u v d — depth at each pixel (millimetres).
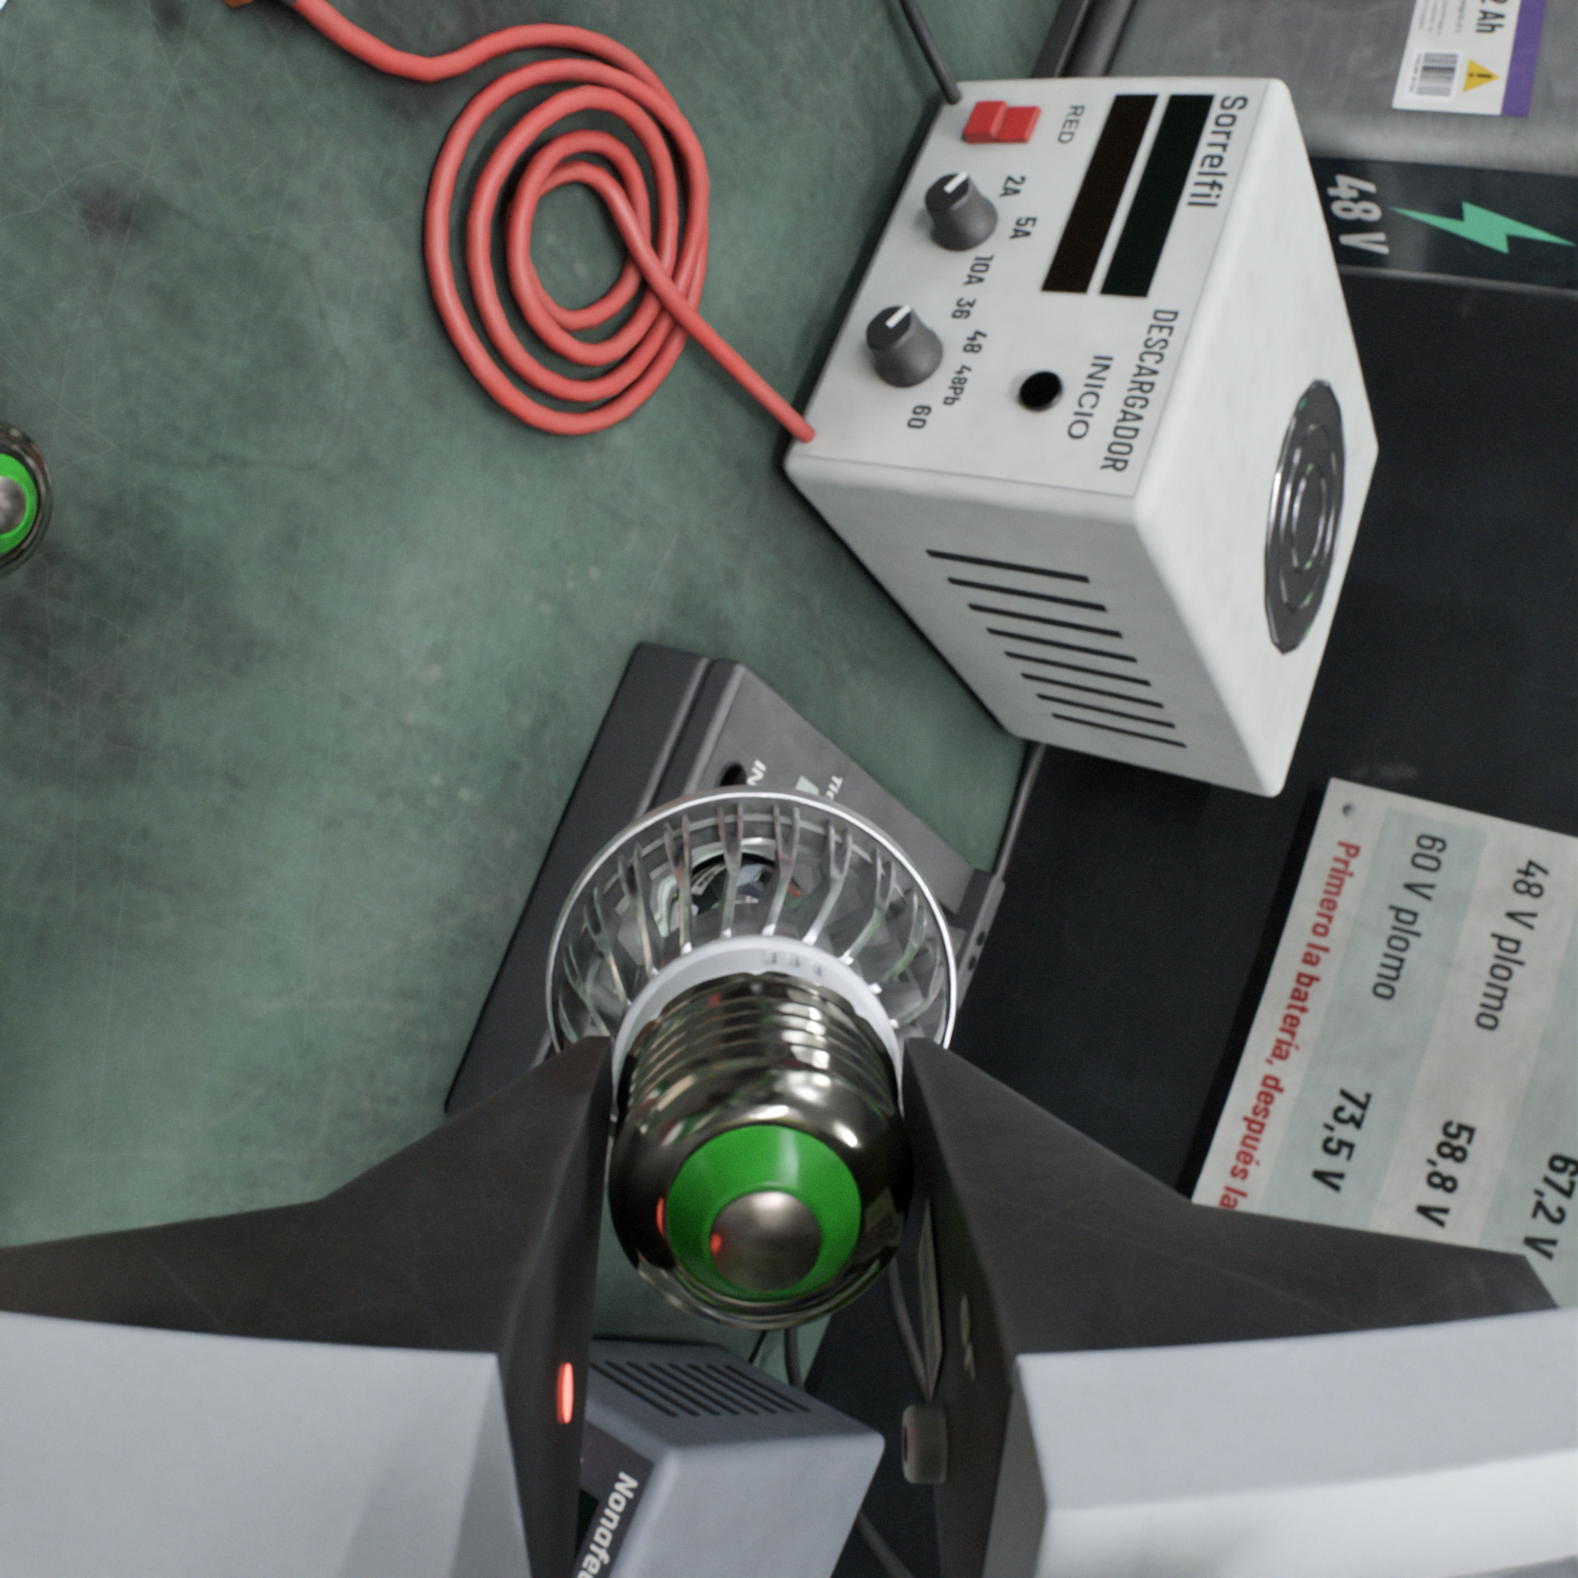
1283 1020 573
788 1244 106
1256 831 630
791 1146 109
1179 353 381
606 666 408
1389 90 441
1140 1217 93
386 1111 374
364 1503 63
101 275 254
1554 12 417
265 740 317
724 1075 111
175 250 266
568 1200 103
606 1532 368
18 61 226
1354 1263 84
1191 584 408
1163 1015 622
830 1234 107
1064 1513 64
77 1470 63
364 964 357
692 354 407
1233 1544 66
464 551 354
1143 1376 72
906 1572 463
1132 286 396
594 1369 420
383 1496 64
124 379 265
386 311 315
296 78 277
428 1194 96
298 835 331
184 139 260
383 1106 373
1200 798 649
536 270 350
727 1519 399
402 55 290
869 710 533
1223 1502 64
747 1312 113
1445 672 609
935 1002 163
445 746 364
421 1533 62
